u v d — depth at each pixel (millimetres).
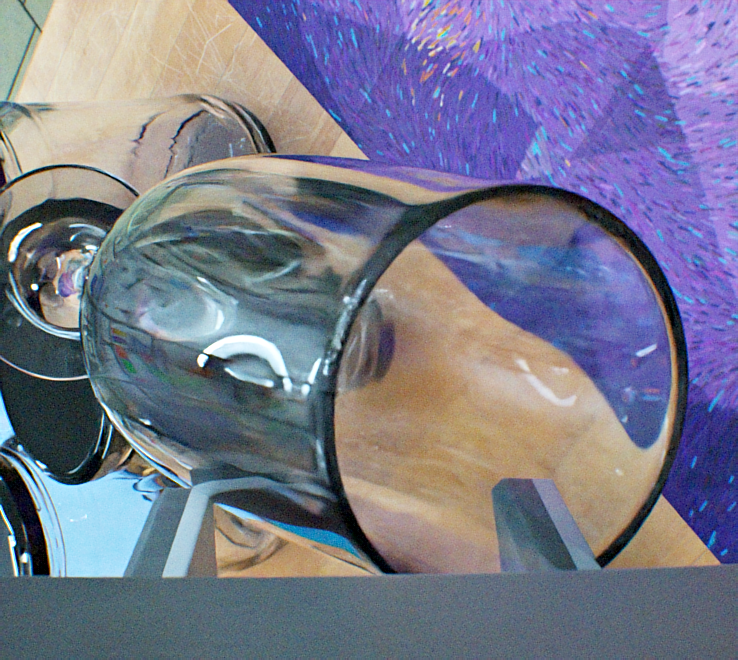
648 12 465
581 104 492
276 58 611
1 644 121
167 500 191
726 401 465
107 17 703
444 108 541
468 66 528
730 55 444
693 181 462
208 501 192
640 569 135
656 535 496
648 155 474
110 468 478
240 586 133
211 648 121
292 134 610
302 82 599
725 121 450
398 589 132
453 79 535
